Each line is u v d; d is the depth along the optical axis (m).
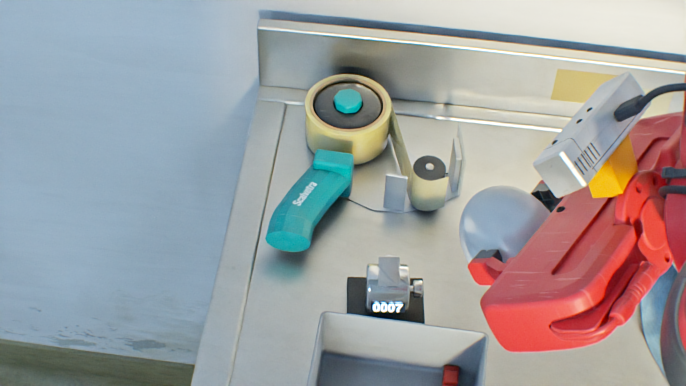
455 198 1.149
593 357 1.025
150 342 1.769
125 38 1.256
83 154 1.424
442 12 1.176
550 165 0.588
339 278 1.077
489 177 1.169
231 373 1.001
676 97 1.181
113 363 1.827
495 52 1.164
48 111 1.367
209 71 1.283
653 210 0.623
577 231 0.626
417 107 1.228
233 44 1.246
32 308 1.735
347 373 1.004
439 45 1.166
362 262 1.091
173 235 1.538
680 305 0.446
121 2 1.214
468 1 1.160
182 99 1.325
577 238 0.619
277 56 1.204
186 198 1.471
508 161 1.185
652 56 1.187
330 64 1.205
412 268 1.088
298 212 1.075
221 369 1.001
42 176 1.470
